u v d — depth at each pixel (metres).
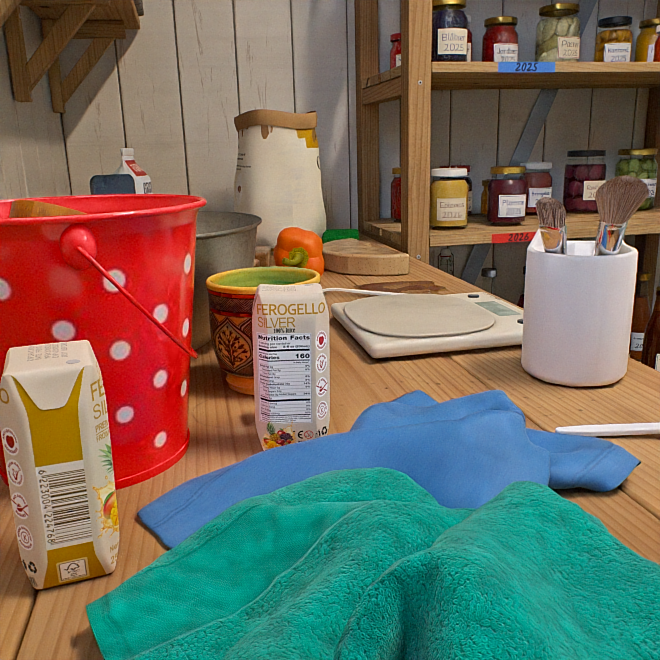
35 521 0.275
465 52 1.208
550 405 0.479
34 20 1.167
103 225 0.323
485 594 0.190
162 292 0.361
